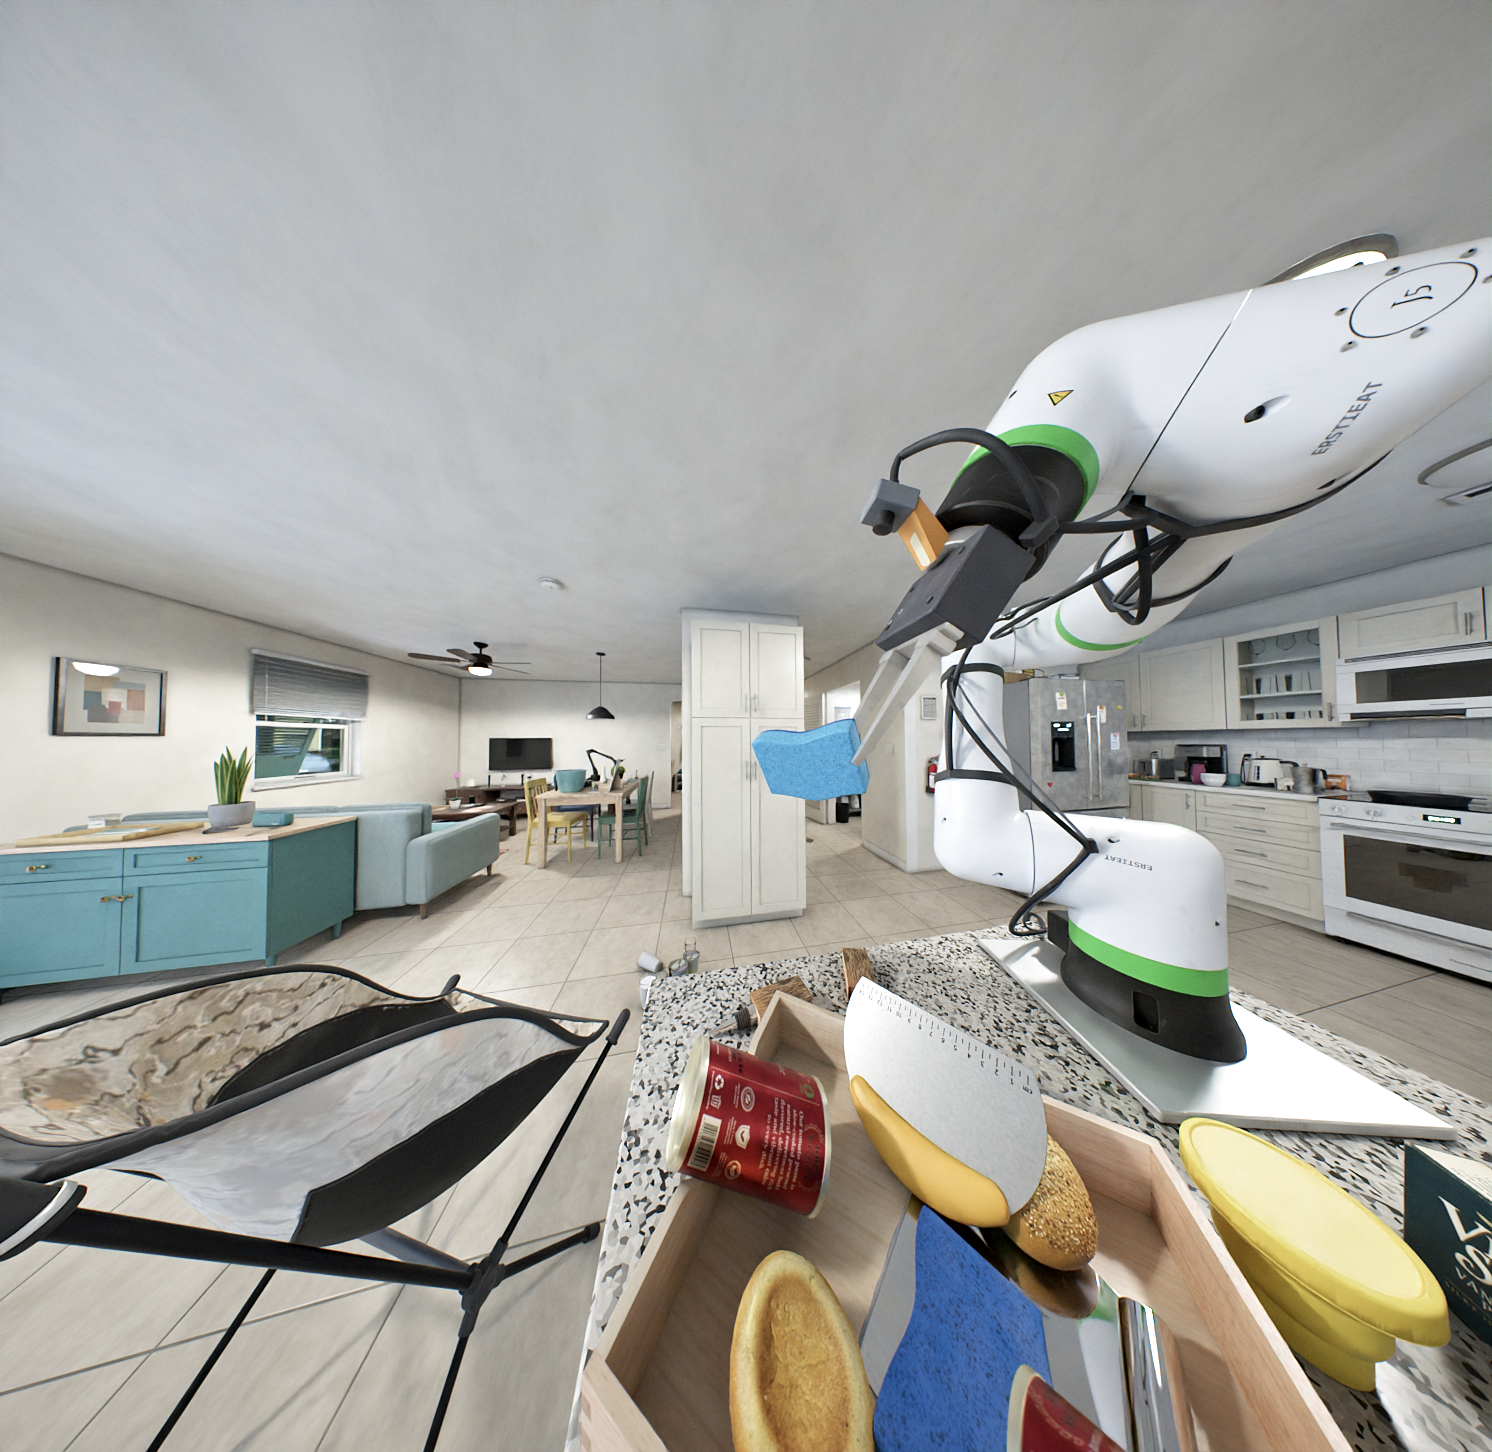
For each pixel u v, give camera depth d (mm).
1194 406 197
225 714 2581
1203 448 204
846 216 644
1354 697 1923
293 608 2494
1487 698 1596
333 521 1521
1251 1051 348
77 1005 1481
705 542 1715
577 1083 1135
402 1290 704
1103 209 635
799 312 790
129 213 630
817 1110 243
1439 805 1637
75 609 1948
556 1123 1015
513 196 617
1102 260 704
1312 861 1956
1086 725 2365
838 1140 275
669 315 794
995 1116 242
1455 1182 195
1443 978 1584
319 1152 406
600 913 2267
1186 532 246
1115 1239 218
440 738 4804
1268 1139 280
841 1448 141
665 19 465
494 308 778
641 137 557
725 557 1857
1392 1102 298
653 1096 320
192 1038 517
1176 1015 355
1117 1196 236
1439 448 1165
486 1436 554
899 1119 264
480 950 1867
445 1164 520
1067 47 485
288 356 869
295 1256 367
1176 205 631
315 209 629
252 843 1629
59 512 1440
